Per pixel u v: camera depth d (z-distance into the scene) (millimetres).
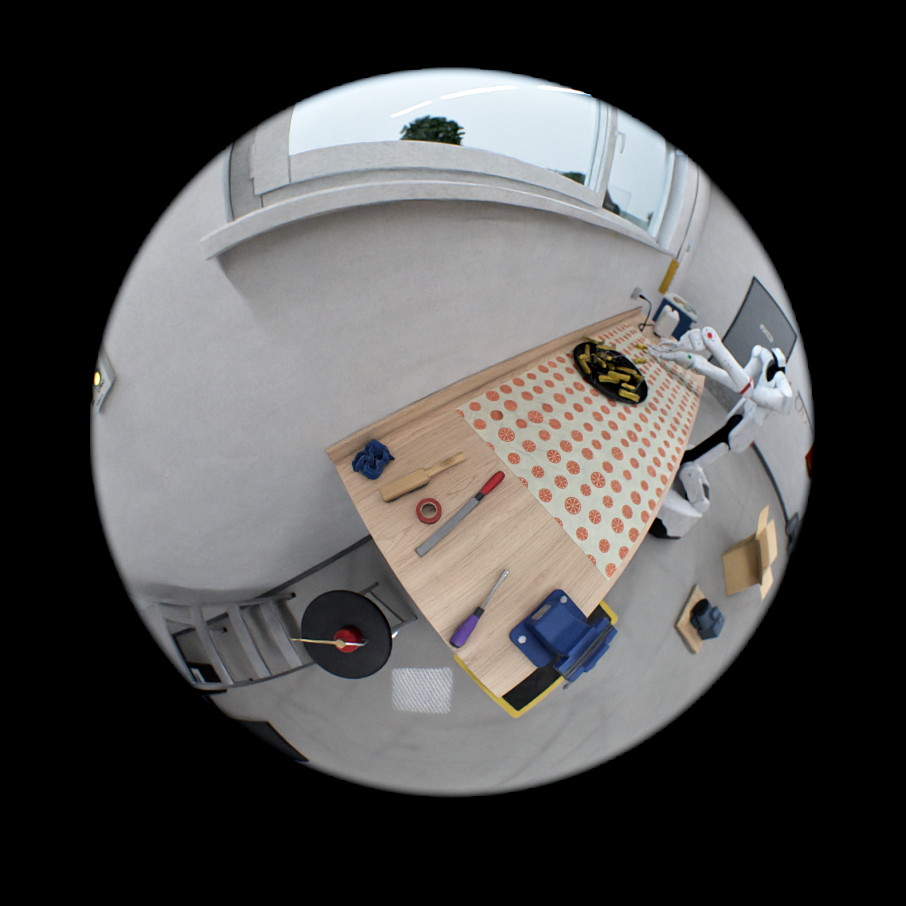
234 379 333
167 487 313
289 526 746
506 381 889
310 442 568
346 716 695
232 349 298
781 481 1465
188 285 175
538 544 568
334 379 492
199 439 337
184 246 128
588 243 636
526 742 625
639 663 875
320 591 1143
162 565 361
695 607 956
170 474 309
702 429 2143
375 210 289
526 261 565
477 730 714
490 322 674
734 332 1868
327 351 435
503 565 536
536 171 411
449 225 381
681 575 1218
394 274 404
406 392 674
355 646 532
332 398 524
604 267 807
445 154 301
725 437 849
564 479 676
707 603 863
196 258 159
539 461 705
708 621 781
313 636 576
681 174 478
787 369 1046
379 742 602
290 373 411
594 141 373
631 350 1153
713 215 1061
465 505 607
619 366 986
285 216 177
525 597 492
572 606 464
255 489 532
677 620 1006
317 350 419
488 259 498
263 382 381
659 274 1335
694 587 1112
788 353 920
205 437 347
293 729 501
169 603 342
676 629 959
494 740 657
